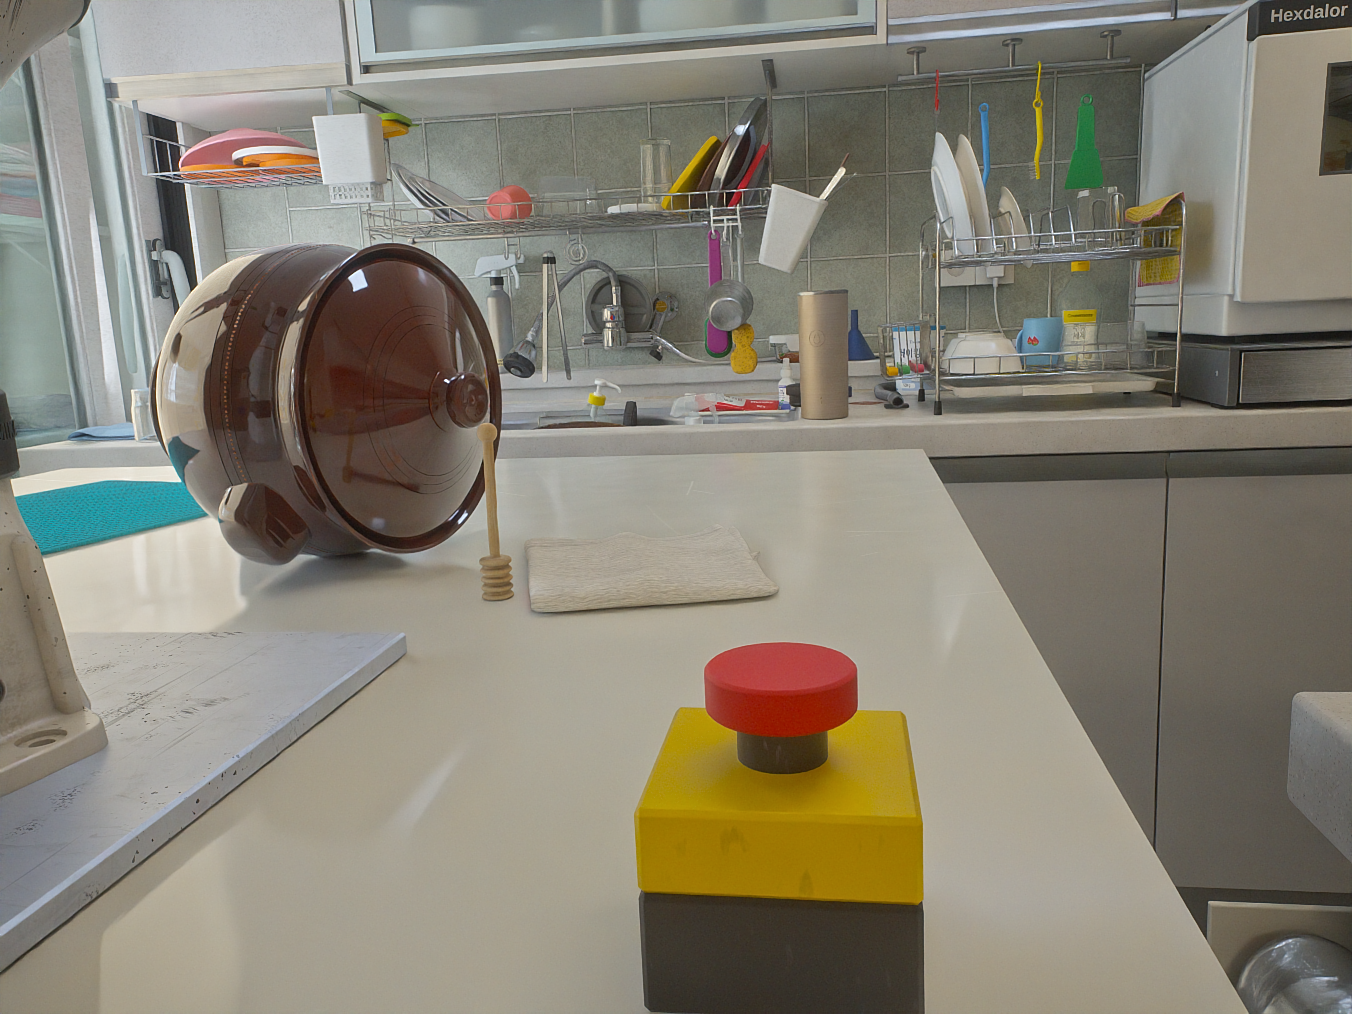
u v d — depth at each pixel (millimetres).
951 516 846
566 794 381
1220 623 1534
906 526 815
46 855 329
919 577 661
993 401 1784
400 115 2045
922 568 683
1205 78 1576
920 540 765
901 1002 248
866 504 913
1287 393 1470
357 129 1854
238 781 399
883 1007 249
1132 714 1574
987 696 457
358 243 2295
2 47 412
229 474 693
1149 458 1503
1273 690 1542
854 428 1527
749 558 682
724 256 1910
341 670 492
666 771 270
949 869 319
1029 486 1531
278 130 2269
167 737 420
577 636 570
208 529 935
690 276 2219
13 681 404
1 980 288
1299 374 1464
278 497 699
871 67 1947
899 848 241
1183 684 1557
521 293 2270
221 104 2028
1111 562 1537
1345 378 1458
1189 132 1643
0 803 368
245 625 621
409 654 552
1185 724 1567
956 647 524
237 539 691
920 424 1515
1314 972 408
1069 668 1573
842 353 1600
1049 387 1567
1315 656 1526
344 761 419
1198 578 1526
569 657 535
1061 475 1530
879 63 1917
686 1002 257
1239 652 1538
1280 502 1493
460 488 791
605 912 304
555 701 474
